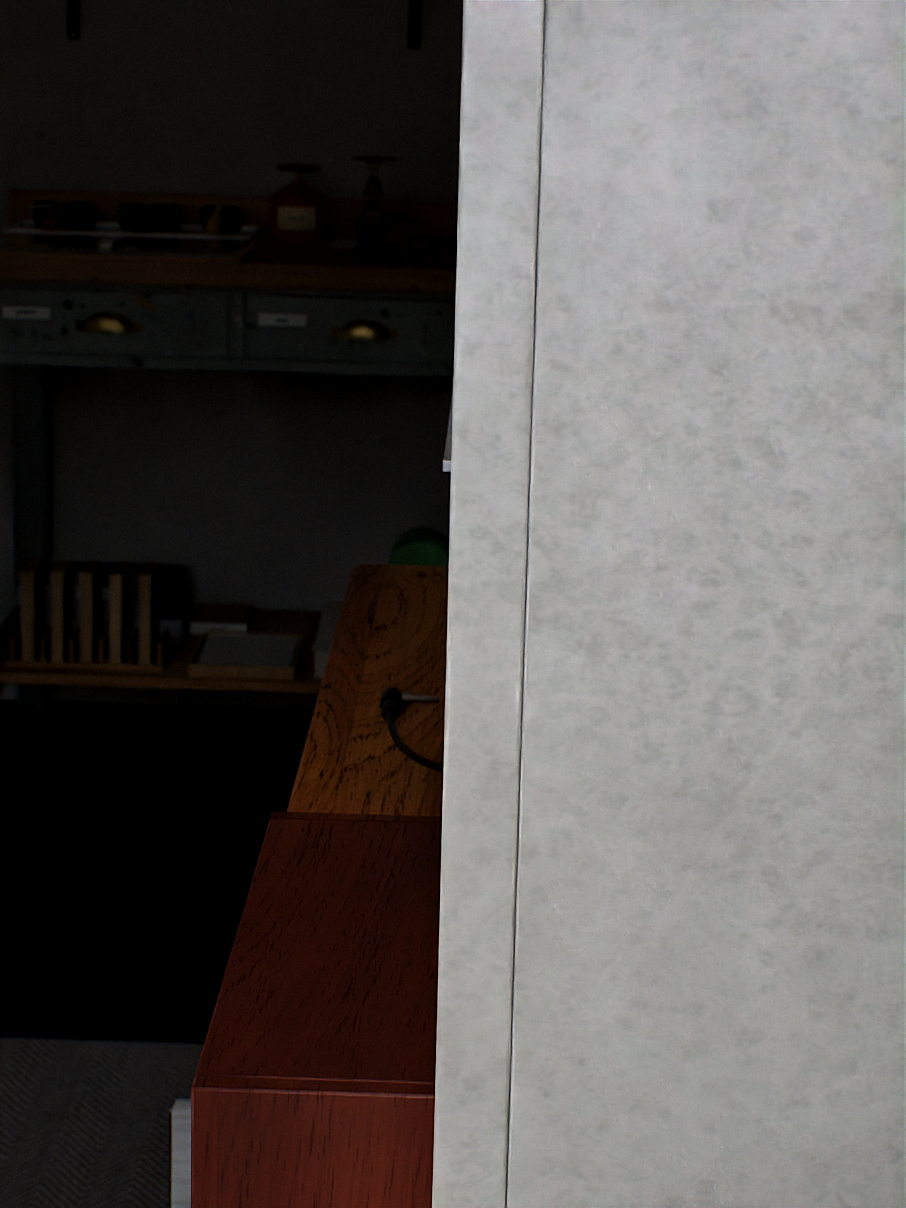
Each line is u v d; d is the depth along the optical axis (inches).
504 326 26.28
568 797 27.33
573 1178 28.26
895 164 25.86
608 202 25.99
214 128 186.68
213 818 168.82
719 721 27.12
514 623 26.94
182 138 186.88
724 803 27.31
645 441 26.50
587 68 25.72
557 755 27.24
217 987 140.28
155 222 182.76
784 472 26.54
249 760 181.79
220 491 192.36
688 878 27.50
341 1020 33.17
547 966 27.74
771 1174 28.20
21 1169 117.67
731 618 26.88
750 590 26.82
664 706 27.10
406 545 98.26
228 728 189.45
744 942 27.64
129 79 186.06
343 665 54.03
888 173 25.88
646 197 25.98
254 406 190.95
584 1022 27.87
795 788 27.26
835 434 26.45
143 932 148.17
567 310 26.23
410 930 36.42
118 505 192.74
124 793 173.57
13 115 186.76
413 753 47.43
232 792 174.40
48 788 174.22
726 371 26.33
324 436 191.33
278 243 177.68
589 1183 28.26
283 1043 32.40
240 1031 32.74
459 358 26.36
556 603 26.89
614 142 25.87
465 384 26.41
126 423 191.41
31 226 184.04
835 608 26.84
